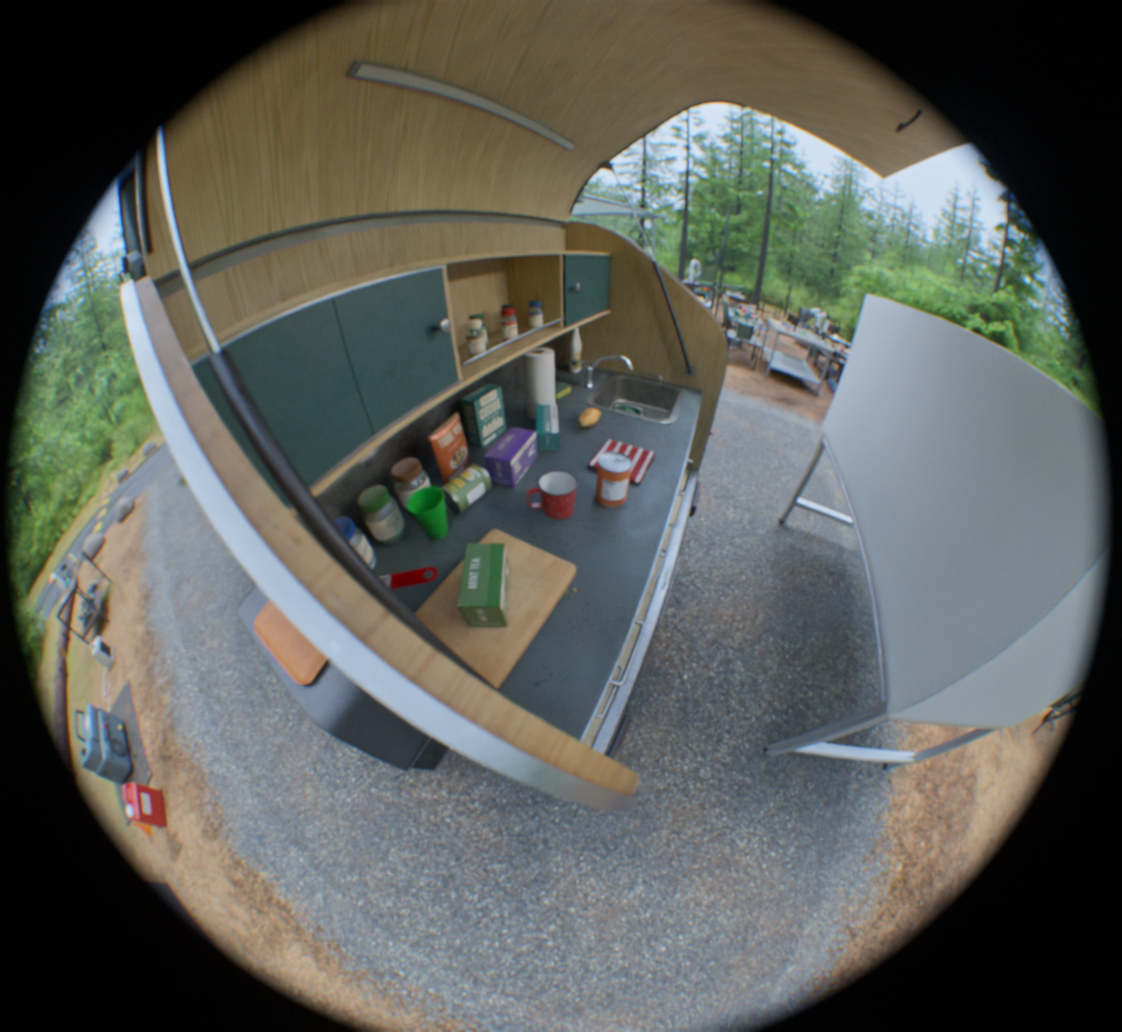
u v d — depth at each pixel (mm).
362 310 358
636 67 259
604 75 284
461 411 949
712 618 1481
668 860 703
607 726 775
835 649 1248
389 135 265
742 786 881
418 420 799
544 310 919
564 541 703
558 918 545
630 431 1026
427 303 460
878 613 660
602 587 618
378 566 654
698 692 1220
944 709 309
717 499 2107
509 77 238
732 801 842
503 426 1018
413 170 383
